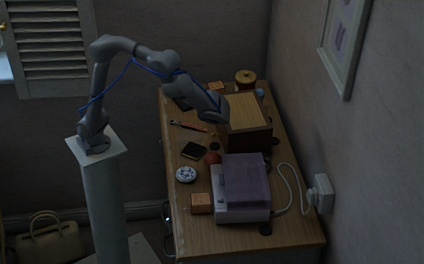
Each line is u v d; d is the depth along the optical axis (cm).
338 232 168.1
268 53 237.1
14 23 197.9
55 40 202.1
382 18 127.2
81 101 243.8
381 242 138.0
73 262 277.8
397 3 119.8
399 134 123.2
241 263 177.8
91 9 199.1
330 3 156.7
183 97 169.4
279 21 215.3
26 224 286.7
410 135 118.4
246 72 219.7
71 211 286.7
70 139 208.9
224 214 175.0
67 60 209.7
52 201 281.0
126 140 261.9
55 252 267.5
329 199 169.2
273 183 192.1
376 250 141.5
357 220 152.0
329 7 157.7
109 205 219.9
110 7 217.0
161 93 228.4
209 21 227.0
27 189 273.2
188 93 166.5
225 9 224.5
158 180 282.4
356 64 143.3
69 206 285.1
